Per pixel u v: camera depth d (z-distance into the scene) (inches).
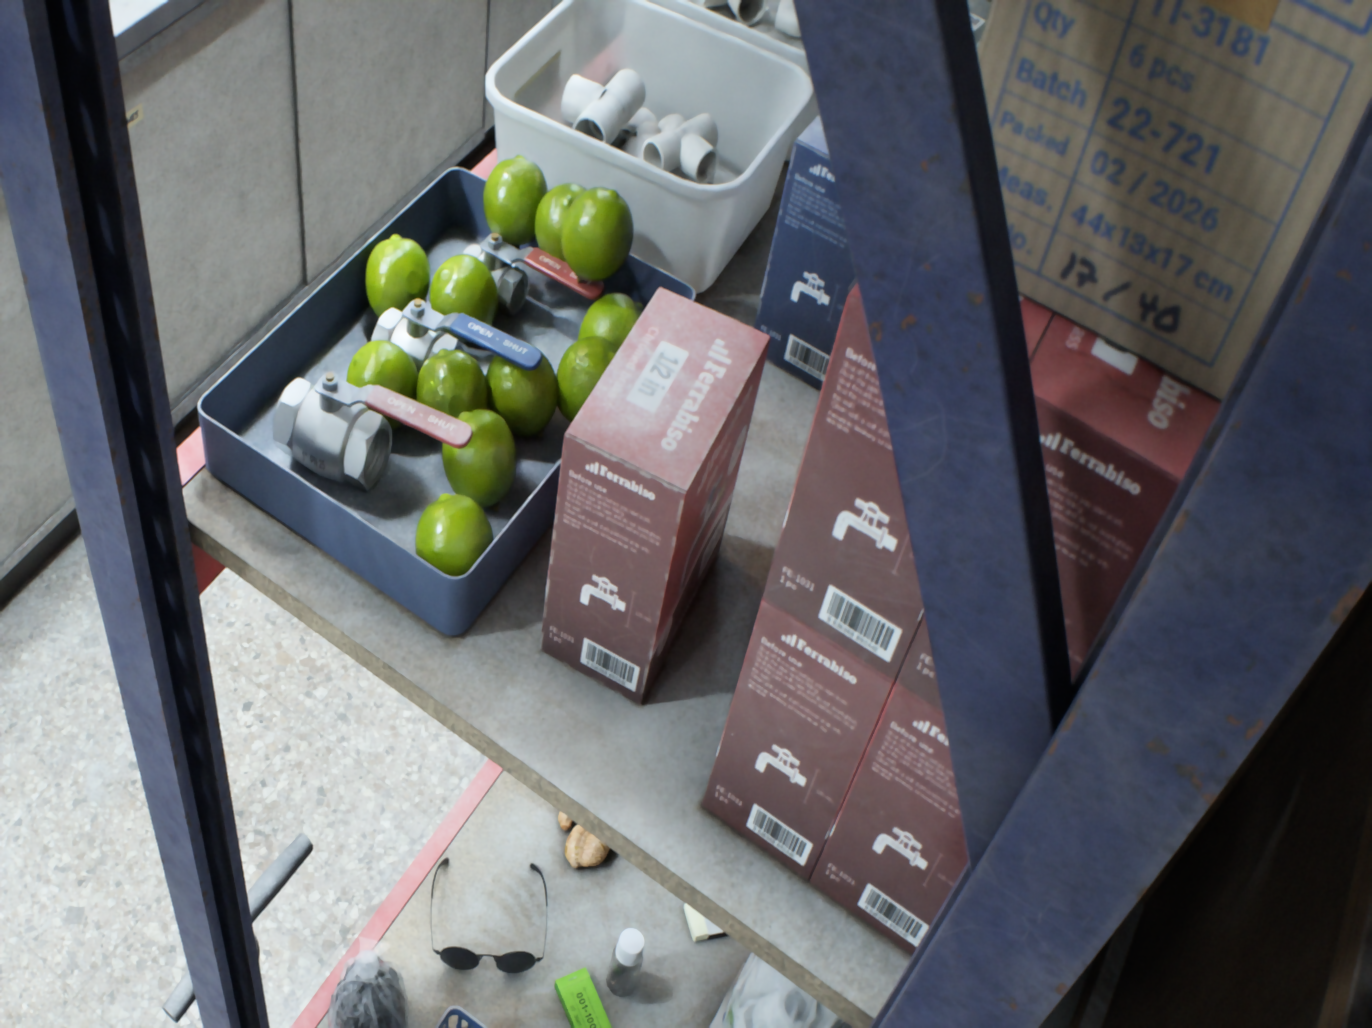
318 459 31.10
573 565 26.99
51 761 88.52
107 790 87.20
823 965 25.23
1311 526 11.44
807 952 25.38
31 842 85.18
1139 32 14.51
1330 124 13.55
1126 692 14.08
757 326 34.06
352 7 95.80
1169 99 14.73
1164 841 14.85
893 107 12.63
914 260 13.48
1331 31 12.95
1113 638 13.81
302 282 107.76
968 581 15.44
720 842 26.74
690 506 24.84
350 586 30.55
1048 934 17.12
